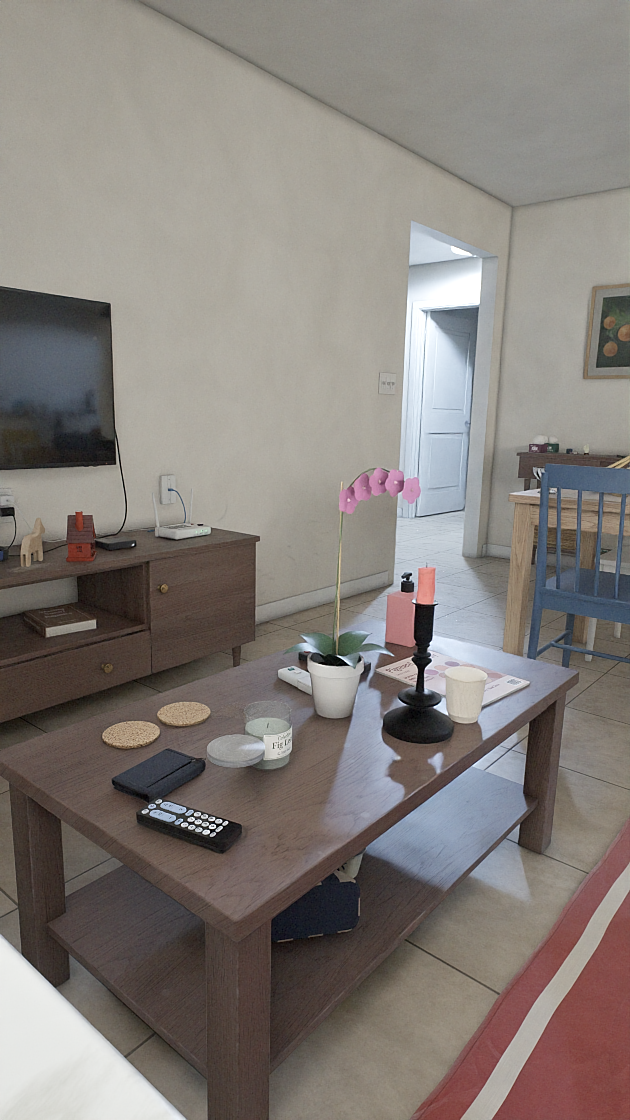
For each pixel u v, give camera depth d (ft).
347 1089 3.544
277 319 10.657
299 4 8.137
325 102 10.676
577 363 15.356
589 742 7.430
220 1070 2.953
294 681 4.874
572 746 7.330
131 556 7.511
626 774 6.775
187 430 9.655
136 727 4.162
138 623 7.892
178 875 2.875
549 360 15.738
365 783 3.628
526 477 15.343
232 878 2.864
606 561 9.551
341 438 12.296
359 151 11.514
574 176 13.658
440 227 13.675
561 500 8.052
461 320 23.749
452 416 24.274
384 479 4.227
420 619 4.093
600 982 4.228
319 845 3.097
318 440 11.826
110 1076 0.420
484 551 17.267
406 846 4.795
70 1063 0.428
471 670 4.497
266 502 11.081
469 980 4.249
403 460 23.274
